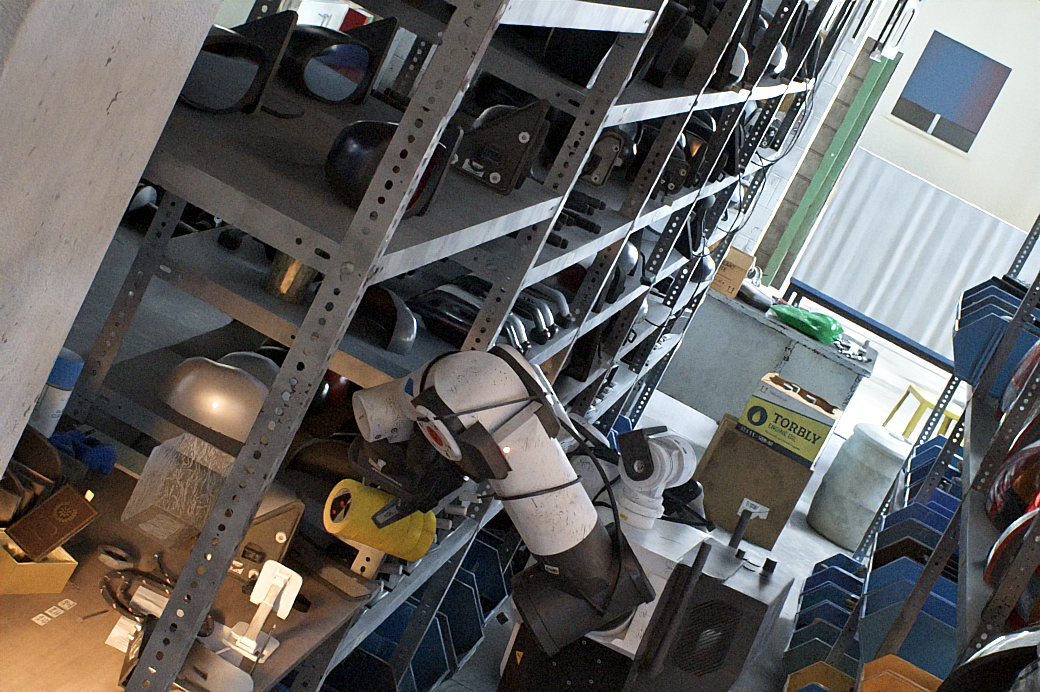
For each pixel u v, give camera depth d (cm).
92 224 247.3
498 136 343.8
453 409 260.2
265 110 315.7
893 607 567.4
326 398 442.5
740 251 993.7
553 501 264.2
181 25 241.8
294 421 261.2
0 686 288.0
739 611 303.3
